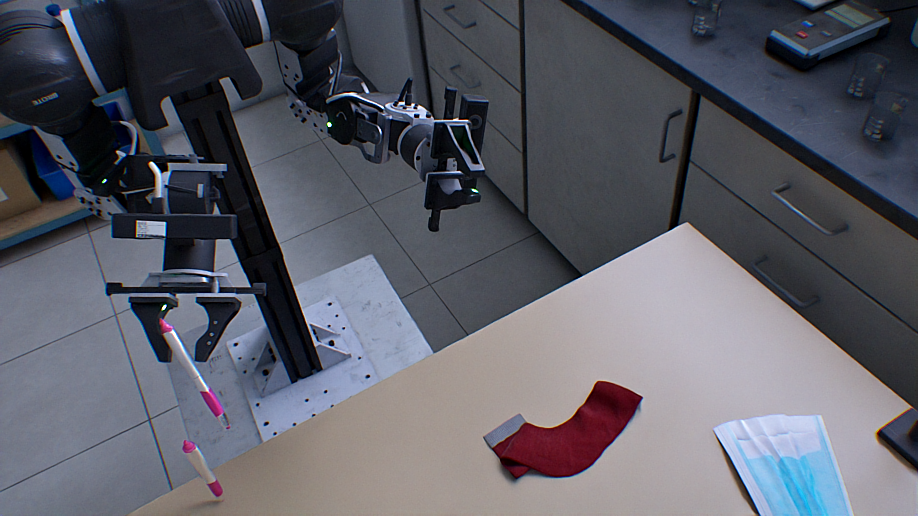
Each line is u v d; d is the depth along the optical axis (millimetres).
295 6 899
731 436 972
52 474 1833
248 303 2159
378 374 1380
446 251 2235
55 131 905
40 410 1966
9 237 2279
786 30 1248
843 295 1183
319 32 953
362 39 2675
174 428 1893
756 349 1067
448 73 2218
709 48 1292
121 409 1946
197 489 991
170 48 860
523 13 1719
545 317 1138
